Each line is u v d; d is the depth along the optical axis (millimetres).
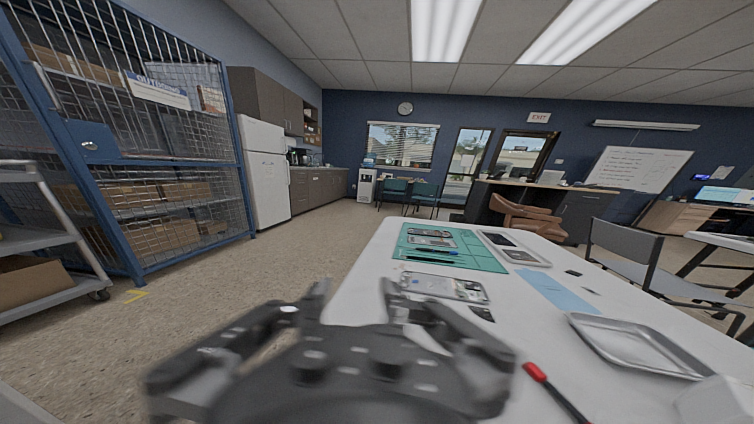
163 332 881
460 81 3049
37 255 1159
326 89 3792
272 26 2136
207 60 1322
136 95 961
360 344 85
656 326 319
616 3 1536
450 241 626
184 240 1473
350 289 349
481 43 2133
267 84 2116
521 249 610
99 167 1339
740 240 986
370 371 70
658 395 212
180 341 846
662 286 926
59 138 785
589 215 2286
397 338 80
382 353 71
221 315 1000
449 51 2316
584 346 268
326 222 2708
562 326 302
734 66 2169
